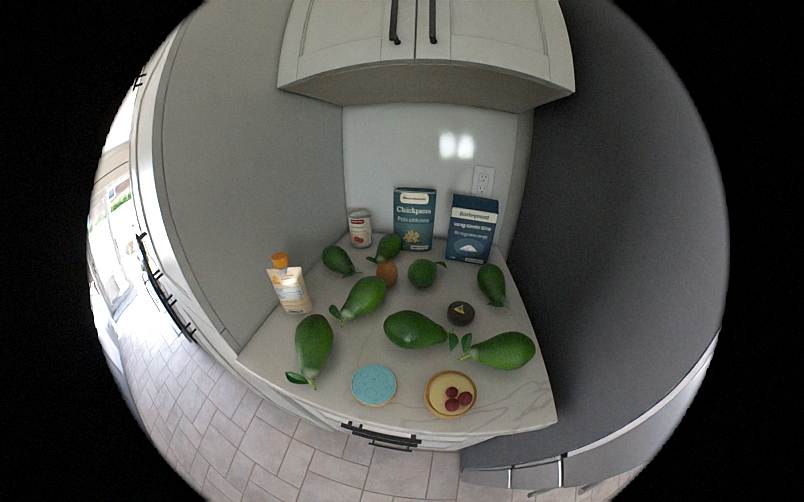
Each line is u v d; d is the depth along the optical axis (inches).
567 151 12.22
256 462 14.58
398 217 23.49
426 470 21.60
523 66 7.54
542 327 15.04
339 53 8.71
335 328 14.11
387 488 17.54
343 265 19.33
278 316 14.33
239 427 20.61
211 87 4.63
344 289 18.33
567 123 11.27
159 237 6.21
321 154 19.96
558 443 6.37
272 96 10.26
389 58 8.83
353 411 8.58
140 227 8.88
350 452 24.30
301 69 9.36
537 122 16.84
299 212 18.07
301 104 14.07
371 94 16.87
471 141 21.68
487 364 10.72
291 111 13.15
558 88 7.97
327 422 21.46
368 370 10.90
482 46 7.43
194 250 7.05
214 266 8.74
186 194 5.92
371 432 10.26
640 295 4.97
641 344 3.98
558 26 4.30
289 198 16.17
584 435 4.68
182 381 20.96
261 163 11.77
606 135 6.97
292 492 11.44
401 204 22.65
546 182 16.61
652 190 4.09
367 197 27.62
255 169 11.32
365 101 19.73
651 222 4.44
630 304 5.63
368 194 27.37
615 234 7.50
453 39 7.51
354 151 24.53
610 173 7.47
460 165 23.46
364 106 21.24
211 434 13.94
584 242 10.78
